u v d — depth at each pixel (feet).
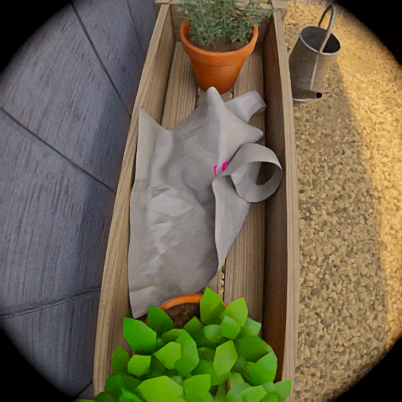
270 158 1.045
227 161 1.180
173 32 1.677
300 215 2.393
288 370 0.832
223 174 1.069
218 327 0.632
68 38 0.826
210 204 1.268
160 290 1.235
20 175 0.695
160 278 1.257
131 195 1.076
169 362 0.531
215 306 0.779
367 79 2.888
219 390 0.581
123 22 1.323
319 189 2.469
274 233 1.175
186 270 1.241
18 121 0.657
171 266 1.273
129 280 1.118
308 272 2.234
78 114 1.009
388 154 2.574
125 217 1.035
